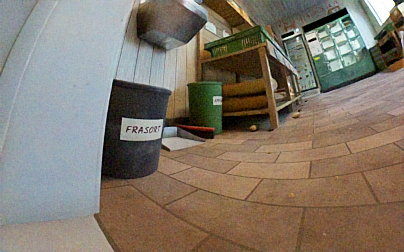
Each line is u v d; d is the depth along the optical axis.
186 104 1.020
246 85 1.011
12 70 0.096
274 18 4.546
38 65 0.133
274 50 1.076
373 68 1.846
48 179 0.063
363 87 0.979
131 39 0.932
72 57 0.178
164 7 0.875
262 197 0.122
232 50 1.237
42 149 0.082
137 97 0.304
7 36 0.087
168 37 0.964
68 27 0.191
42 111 0.109
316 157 0.201
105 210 0.079
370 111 0.311
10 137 0.061
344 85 2.200
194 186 0.185
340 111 0.537
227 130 0.820
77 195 0.071
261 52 0.992
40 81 0.126
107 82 0.205
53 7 0.173
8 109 0.073
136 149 0.236
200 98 0.843
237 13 2.020
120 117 0.263
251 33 1.167
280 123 0.763
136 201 0.117
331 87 2.397
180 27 0.979
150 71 0.932
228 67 1.474
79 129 0.134
